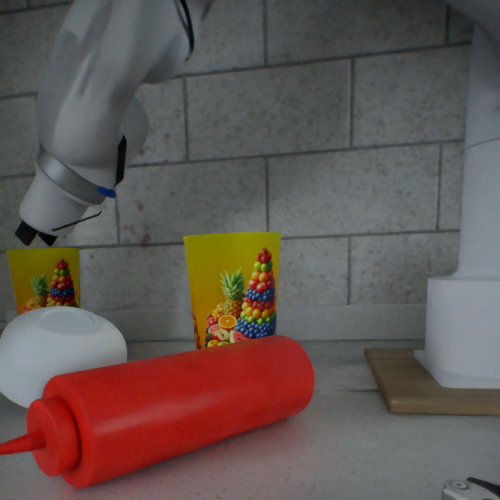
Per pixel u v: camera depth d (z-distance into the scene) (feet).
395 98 1.918
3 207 2.329
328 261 2.084
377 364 1.488
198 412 0.850
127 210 2.214
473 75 1.236
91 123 1.421
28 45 2.161
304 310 2.123
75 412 0.745
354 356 1.782
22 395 1.172
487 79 1.189
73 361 1.155
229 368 0.920
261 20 1.959
